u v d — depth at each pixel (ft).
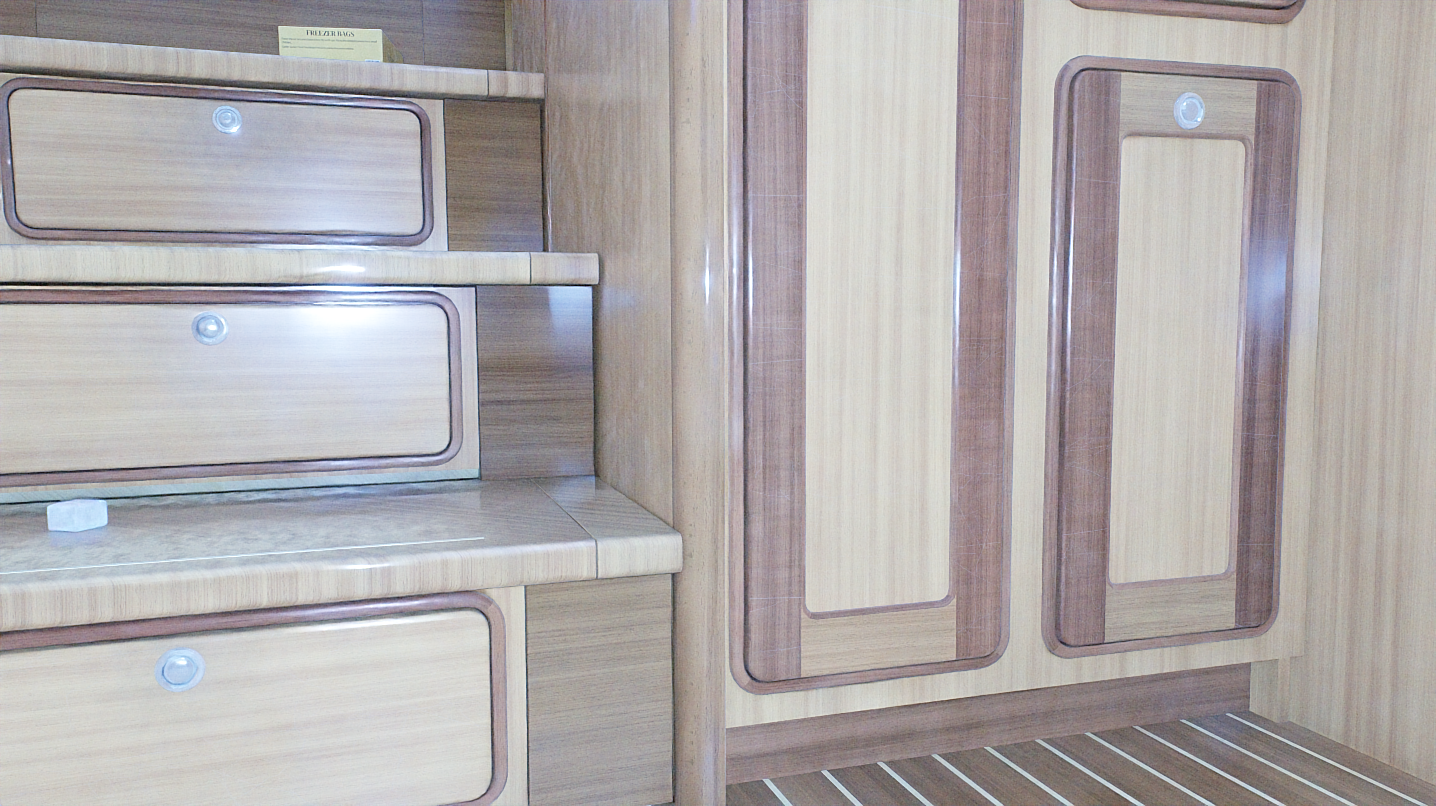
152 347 3.382
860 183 2.946
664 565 2.887
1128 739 3.504
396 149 4.454
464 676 2.809
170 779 2.615
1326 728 3.533
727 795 3.106
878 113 2.946
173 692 2.600
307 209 4.369
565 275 3.694
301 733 2.697
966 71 3.000
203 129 4.233
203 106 4.226
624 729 2.994
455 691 2.805
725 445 2.912
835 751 3.276
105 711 2.559
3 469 3.289
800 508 2.956
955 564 3.121
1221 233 3.328
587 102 3.864
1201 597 3.401
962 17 2.986
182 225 4.237
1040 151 3.135
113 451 3.374
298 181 4.351
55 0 4.903
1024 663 3.264
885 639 3.070
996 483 3.140
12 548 2.777
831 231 2.932
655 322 3.126
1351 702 3.443
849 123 2.922
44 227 4.104
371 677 2.738
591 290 3.826
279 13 5.181
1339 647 3.475
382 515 3.168
